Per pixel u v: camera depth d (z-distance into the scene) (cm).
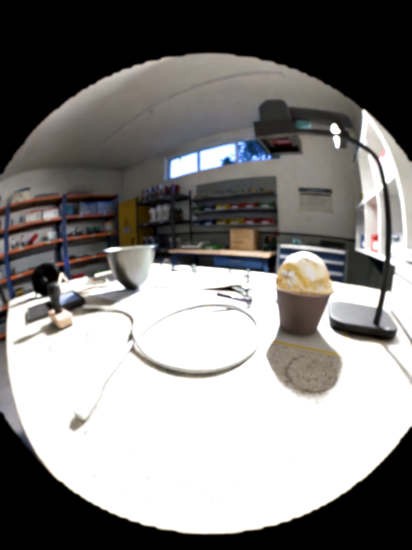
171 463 8.3
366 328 20.1
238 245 203.7
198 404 13.5
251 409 12.8
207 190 250.8
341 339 20.9
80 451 7.3
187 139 231.7
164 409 12.9
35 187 181.8
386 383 11.4
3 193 113.3
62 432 8.3
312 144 157.4
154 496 5.5
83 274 293.4
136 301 37.2
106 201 322.8
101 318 29.2
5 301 171.1
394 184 40.6
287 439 9.6
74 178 246.9
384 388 10.9
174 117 162.5
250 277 54.8
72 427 9.2
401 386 9.8
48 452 5.4
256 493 5.8
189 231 288.5
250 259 189.1
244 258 192.4
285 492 5.4
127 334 24.4
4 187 107.9
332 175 160.1
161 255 332.7
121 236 320.1
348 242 174.8
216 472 7.7
